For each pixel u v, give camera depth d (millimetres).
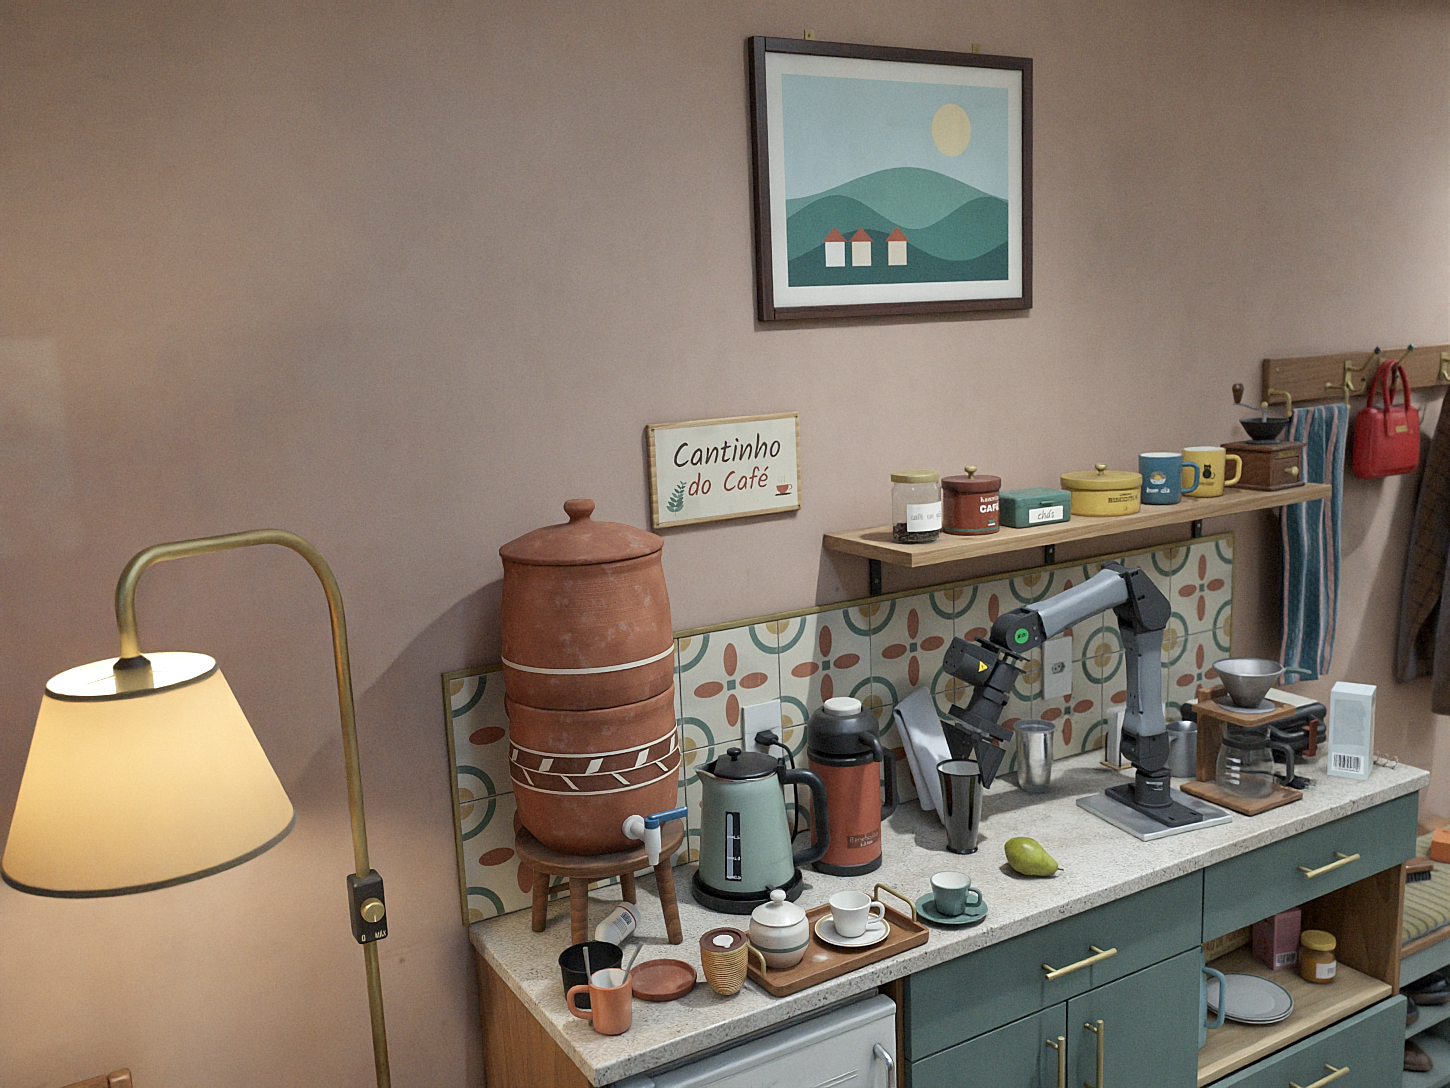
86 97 1624
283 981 1905
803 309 2180
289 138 1751
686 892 2118
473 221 1894
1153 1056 2219
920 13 2243
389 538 1895
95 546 1698
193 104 1686
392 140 1820
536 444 1991
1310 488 2568
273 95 1734
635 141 2006
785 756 2300
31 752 1353
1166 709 2800
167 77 1667
